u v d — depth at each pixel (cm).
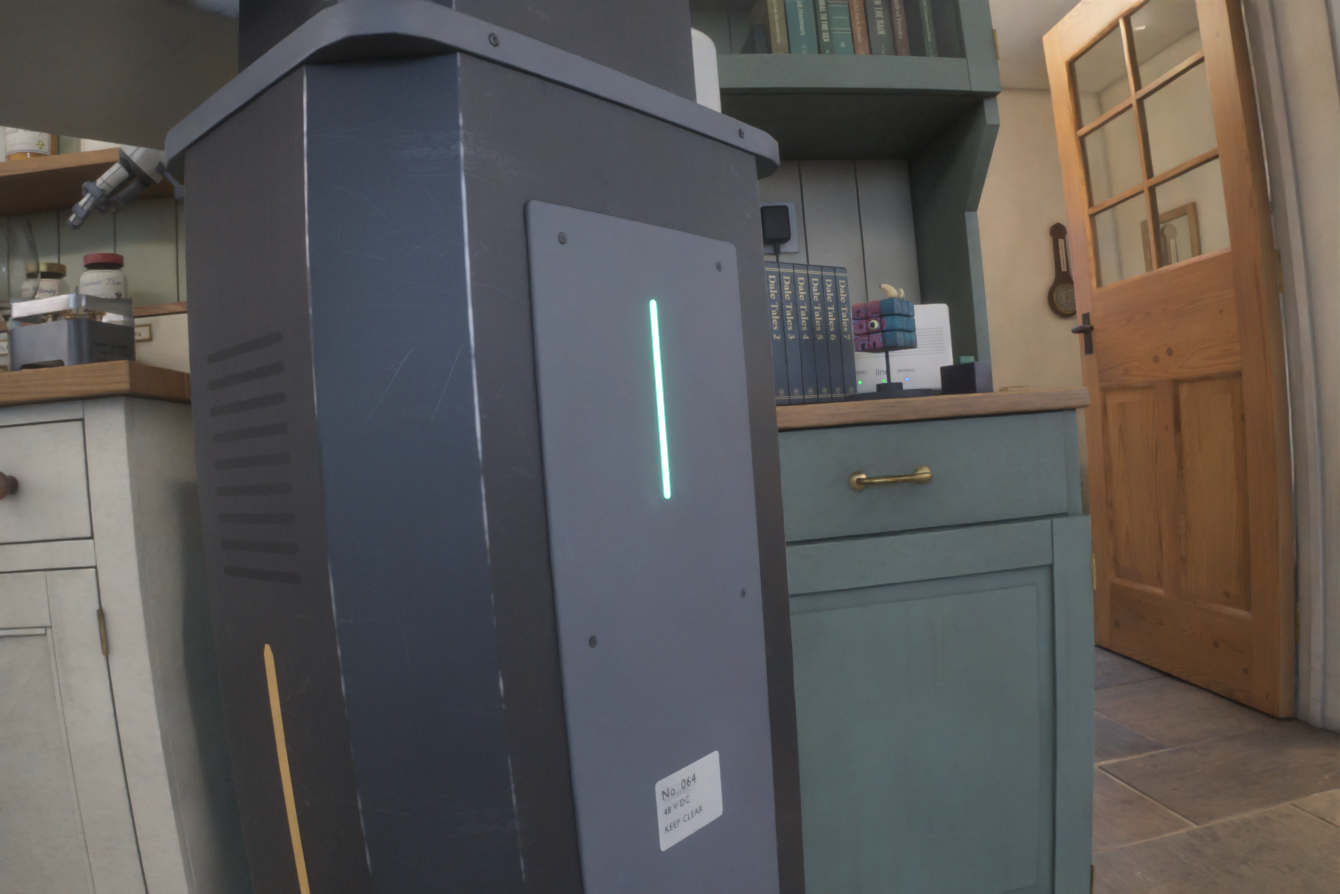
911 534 101.4
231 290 33.3
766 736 43.2
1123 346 248.1
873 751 101.3
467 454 30.3
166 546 96.3
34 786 87.7
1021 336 475.5
